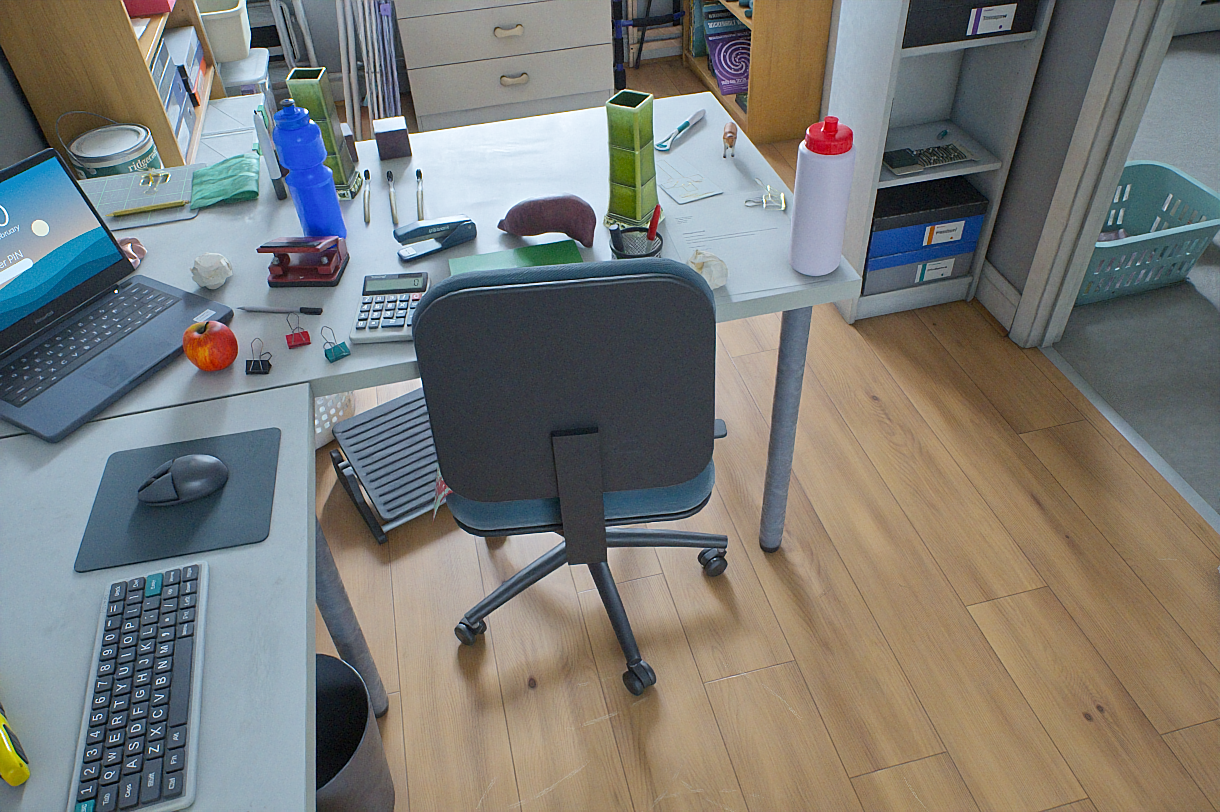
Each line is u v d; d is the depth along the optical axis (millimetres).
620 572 1919
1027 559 1904
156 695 900
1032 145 2237
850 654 1752
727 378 2374
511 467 1292
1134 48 1889
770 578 1893
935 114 2476
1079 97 2048
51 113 2148
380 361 1308
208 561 1045
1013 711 1652
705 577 1901
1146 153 3192
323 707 1553
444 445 1252
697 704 1686
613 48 3898
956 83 2429
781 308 1413
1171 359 2364
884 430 2208
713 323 1153
